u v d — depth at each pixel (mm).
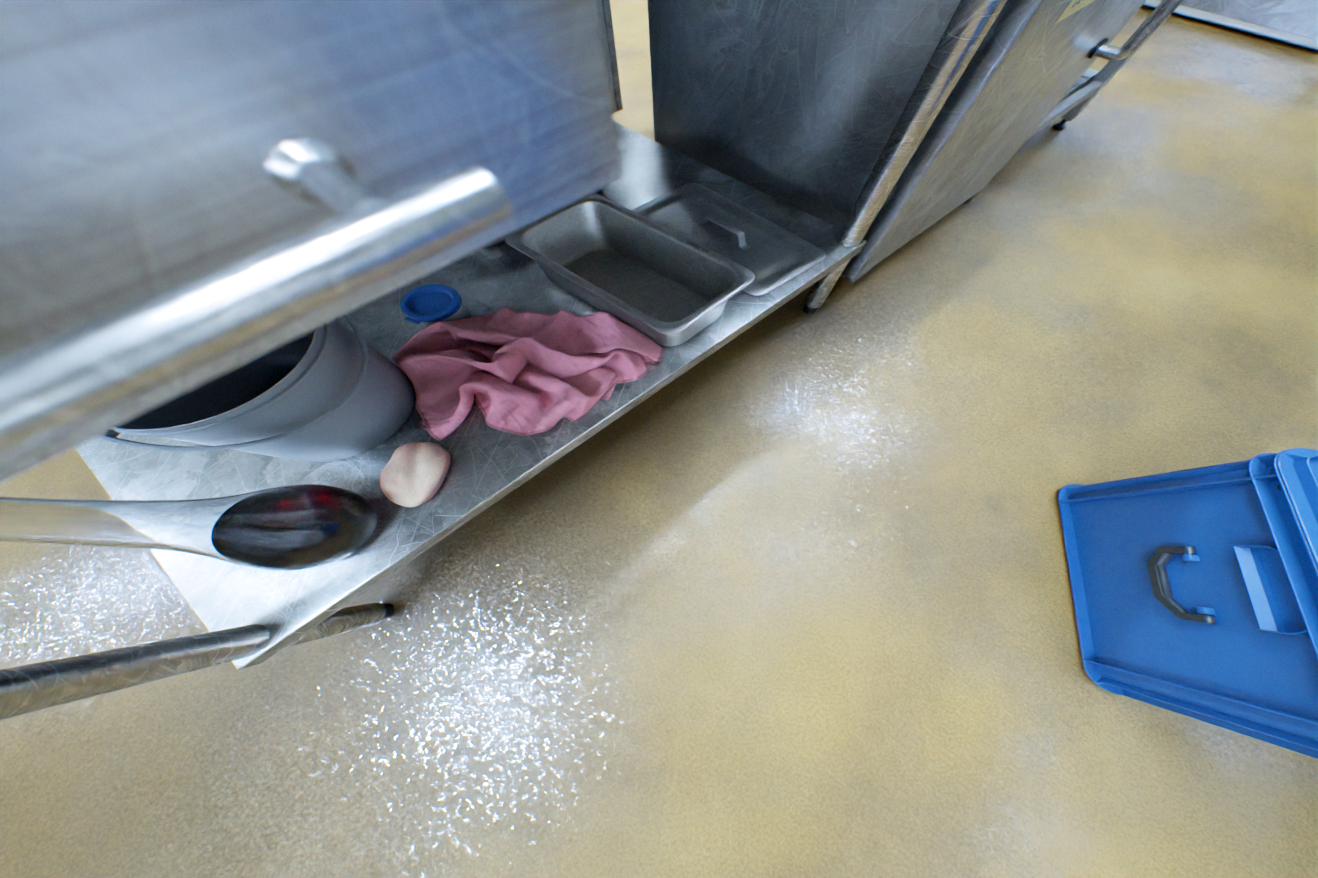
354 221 107
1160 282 1027
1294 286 1023
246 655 454
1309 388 895
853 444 832
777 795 593
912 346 938
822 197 794
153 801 586
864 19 547
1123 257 1064
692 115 831
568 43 148
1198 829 579
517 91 149
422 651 669
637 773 603
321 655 666
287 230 137
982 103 572
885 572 726
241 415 397
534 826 577
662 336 608
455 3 120
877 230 780
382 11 112
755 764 608
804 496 785
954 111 567
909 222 827
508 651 670
